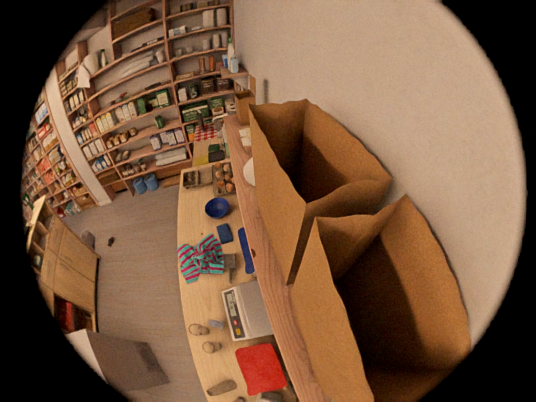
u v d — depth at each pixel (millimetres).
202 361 517
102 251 1658
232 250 916
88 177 1758
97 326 938
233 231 991
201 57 1443
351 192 175
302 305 221
